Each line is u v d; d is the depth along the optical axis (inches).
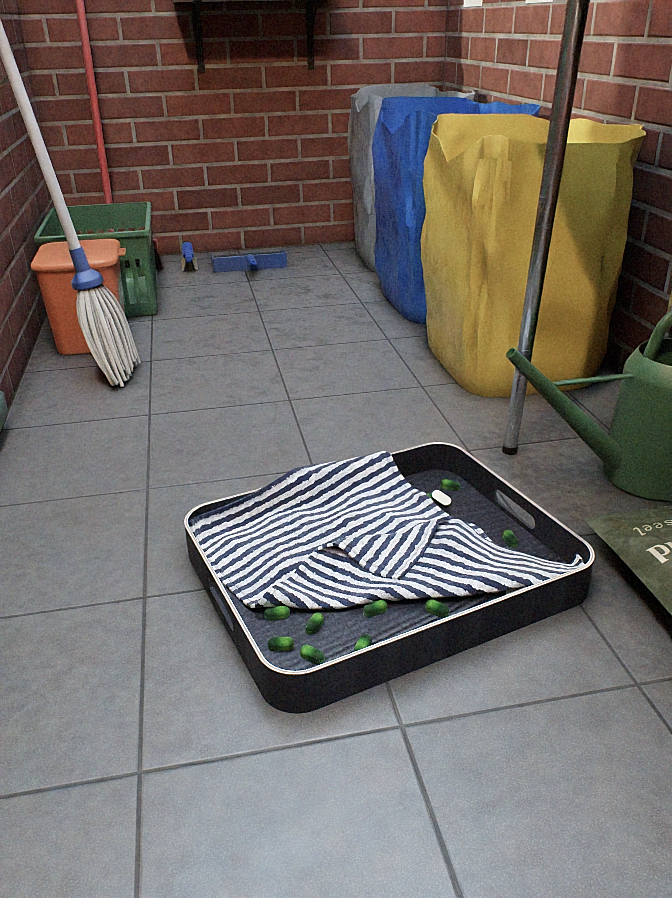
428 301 72.08
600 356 65.86
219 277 97.49
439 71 102.82
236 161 103.24
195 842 30.28
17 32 88.44
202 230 106.70
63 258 71.40
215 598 41.93
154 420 62.64
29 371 72.09
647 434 49.20
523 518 49.36
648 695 36.34
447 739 34.36
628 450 50.66
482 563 42.92
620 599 42.34
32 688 37.51
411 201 75.54
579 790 31.97
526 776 32.61
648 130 60.08
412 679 37.52
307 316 83.94
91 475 55.18
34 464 56.73
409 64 101.68
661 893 28.16
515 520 48.27
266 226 108.17
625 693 36.48
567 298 61.58
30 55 92.84
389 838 30.26
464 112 85.67
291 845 30.09
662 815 30.89
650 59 58.82
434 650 38.03
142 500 52.14
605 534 44.50
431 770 32.96
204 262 103.75
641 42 59.69
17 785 32.73
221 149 102.15
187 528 44.73
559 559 44.83
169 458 57.11
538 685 37.02
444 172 64.00
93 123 92.51
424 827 30.65
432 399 65.03
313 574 43.35
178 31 94.67
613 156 57.26
